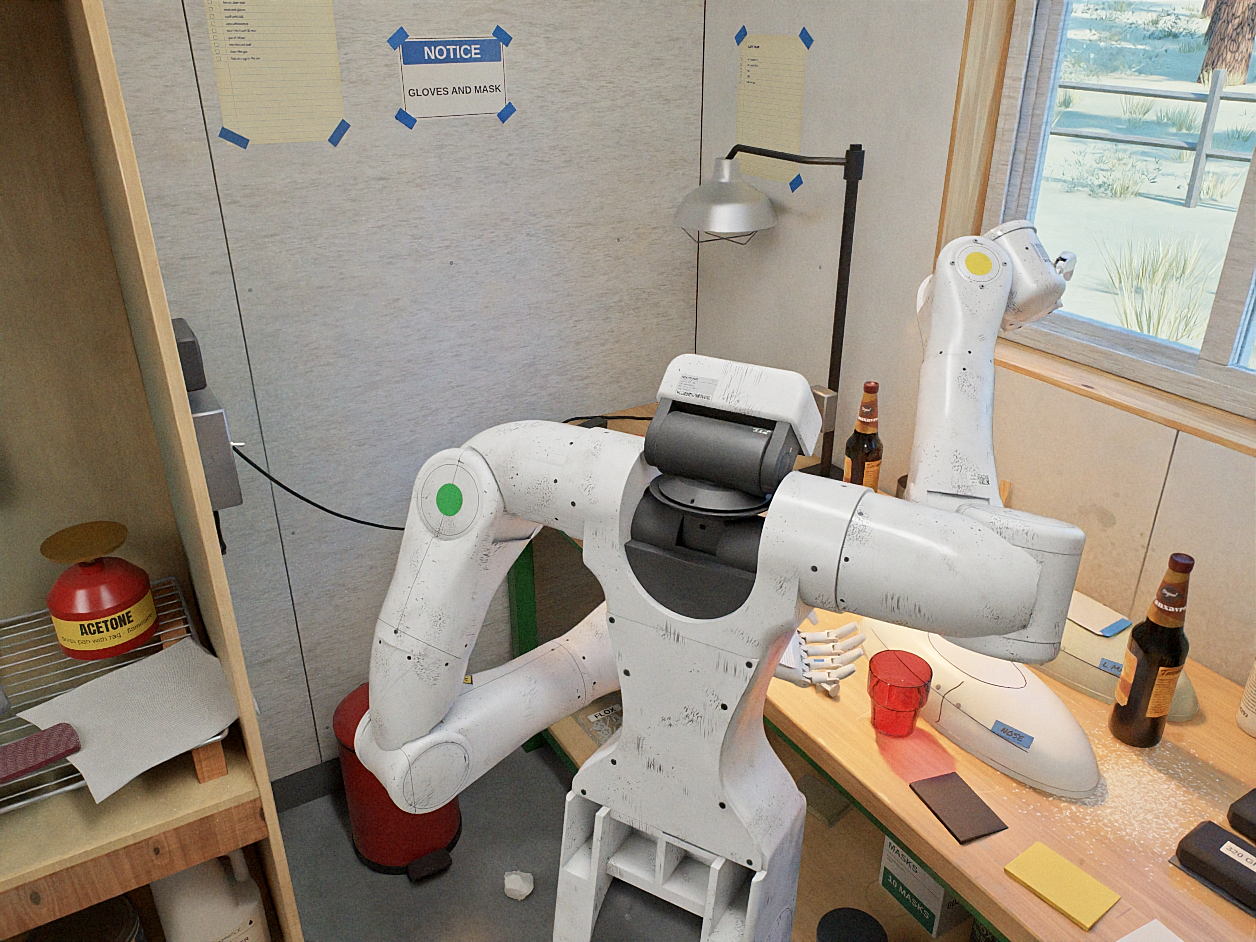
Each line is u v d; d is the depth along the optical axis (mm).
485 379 2174
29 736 1382
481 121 1952
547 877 2151
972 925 1733
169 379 1145
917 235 1738
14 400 1569
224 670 1490
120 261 1412
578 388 2311
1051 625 710
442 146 1931
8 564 1656
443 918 2057
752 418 781
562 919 934
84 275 1554
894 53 1691
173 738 1391
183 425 1173
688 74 2150
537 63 1967
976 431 1008
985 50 1582
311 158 1814
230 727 1536
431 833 2147
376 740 922
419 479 894
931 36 1616
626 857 925
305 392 1974
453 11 1846
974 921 1715
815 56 1857
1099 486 1533
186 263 1771
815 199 1946
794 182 1985
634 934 907
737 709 803
